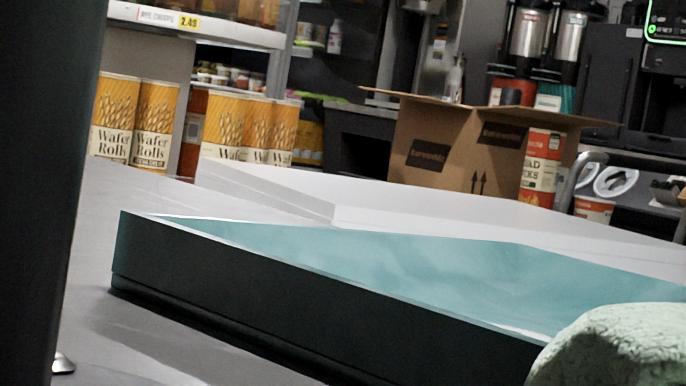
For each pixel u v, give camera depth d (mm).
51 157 174
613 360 196
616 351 196
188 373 270
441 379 265
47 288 178
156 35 2780
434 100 3036
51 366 185
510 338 252
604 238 1947
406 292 389
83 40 176
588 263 424
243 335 313
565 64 5461
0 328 173
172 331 310
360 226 1773
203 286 326
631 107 5177
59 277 181
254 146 2676
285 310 302
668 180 4666
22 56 169
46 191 174
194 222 364
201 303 326
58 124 174
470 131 3086
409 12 6220
